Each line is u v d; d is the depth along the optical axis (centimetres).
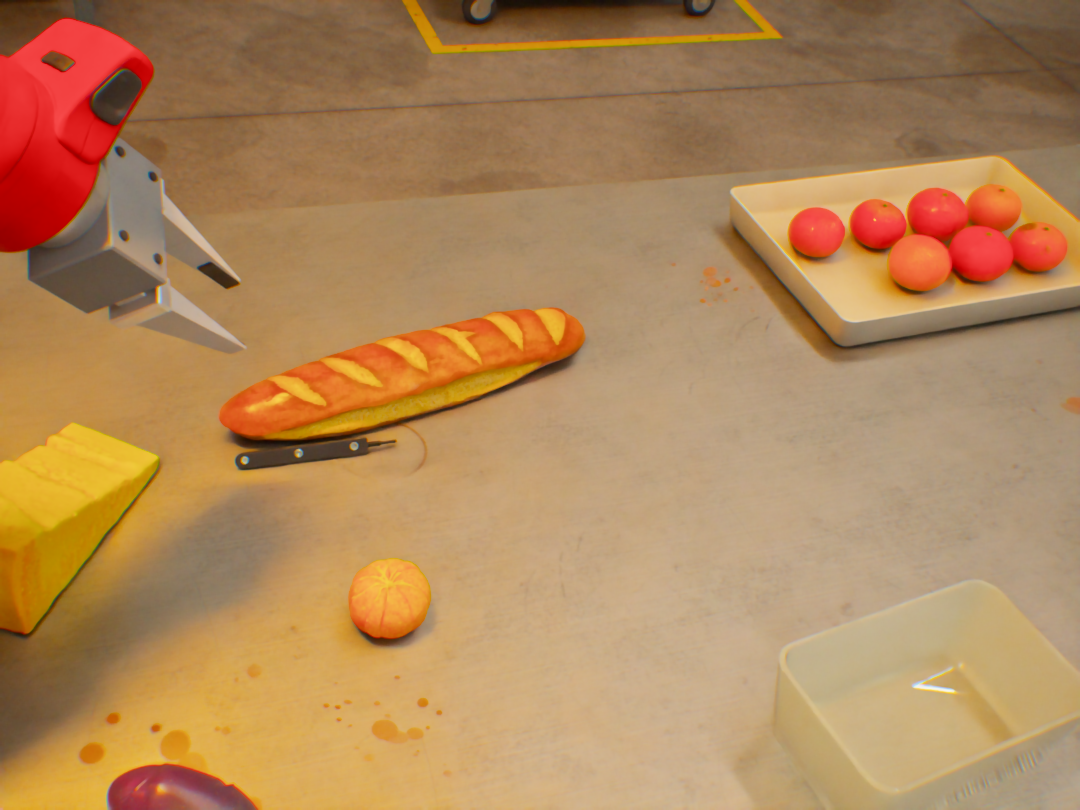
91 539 93.9
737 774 87.1
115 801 75.5
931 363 124.7
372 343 109.2
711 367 120.2
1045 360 127.3
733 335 124.4
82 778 81.3
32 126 64.5
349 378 105.6
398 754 85.1
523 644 93.2
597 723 88.8
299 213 131.2
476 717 88.0
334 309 120.0
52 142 65.6
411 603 90.3
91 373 109.5
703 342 123.0
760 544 103.6
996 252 132.3
